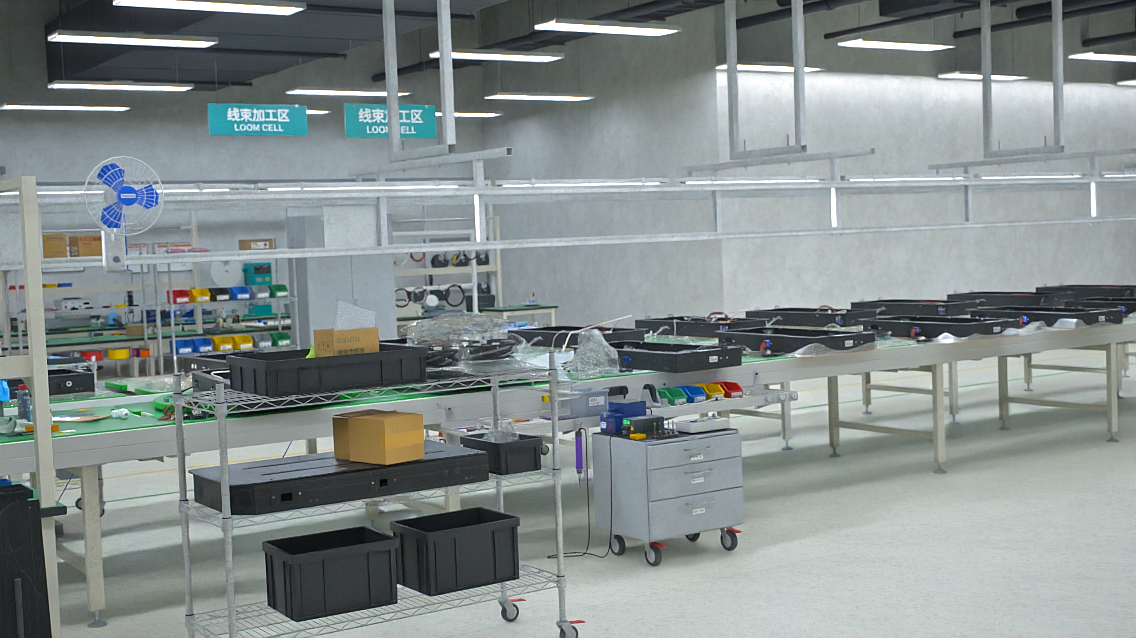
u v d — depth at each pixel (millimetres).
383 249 6904
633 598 5908
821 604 5702
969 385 13012
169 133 15743
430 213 17567
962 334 8428
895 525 7132
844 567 6301
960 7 13370
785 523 7282
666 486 6423
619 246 15680
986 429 10260
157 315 12393
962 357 8591
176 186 6405
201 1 9123
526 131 17131
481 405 6743
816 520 7326
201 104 15934
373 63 17085
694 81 14405
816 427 10695
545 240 7417
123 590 6408
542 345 9224
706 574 6270
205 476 4745
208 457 10389
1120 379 11694
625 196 9160
